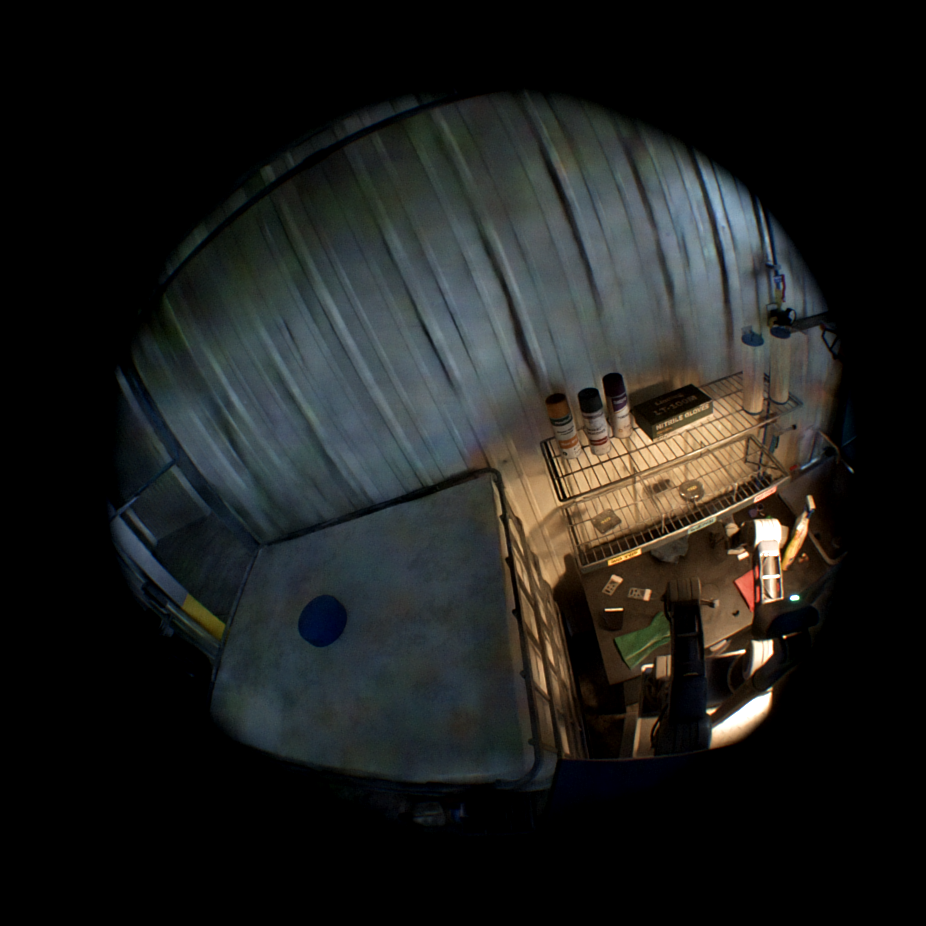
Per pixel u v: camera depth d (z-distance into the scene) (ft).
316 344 3.307
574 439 3.474
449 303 3.193
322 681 2.565
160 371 3.134
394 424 3.864
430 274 3.026
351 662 2.670
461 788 1.561
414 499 4.525
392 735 2.023
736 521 4.532
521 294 3.189
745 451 4.454
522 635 2.404
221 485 4.237
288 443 3.946
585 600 6.213
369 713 2.219
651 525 5.159
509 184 2.543
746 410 3.018
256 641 3.164
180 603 6.319
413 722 2.085
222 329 3.031
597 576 4.953
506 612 2.639
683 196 2.502
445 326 3.335
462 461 4.253
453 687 2.251
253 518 4.601
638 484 4.563
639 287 3.146
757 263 2.842
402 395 3.711
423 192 2.546
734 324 3.278
